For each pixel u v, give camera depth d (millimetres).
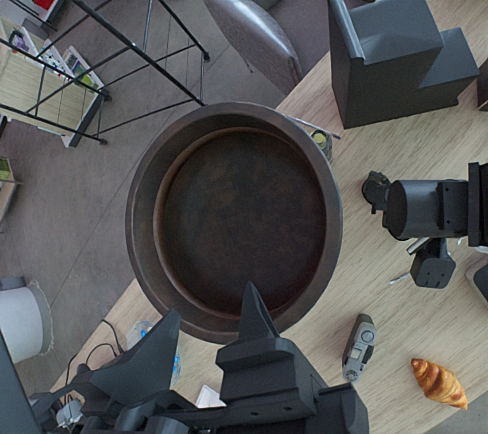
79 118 2160
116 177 2027
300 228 297
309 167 262
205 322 238
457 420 949
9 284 2514
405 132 395
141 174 265
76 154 2344
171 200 333
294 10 966
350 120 396
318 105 464
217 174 344
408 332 368
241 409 64
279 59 785
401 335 372
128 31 2205
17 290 2357
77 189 2278
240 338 100
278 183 313
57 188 2462
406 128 395
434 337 349
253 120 230
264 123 223
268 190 318
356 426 54
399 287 383
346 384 68
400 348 370
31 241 2676
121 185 1991
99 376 109
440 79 282
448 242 355
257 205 323
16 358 2054
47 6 2735
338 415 61
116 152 2057
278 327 193
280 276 299
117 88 2156
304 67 974
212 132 279
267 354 70
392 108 357
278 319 194
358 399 59
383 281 395
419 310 365
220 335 213
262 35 775
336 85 386
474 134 346
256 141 302
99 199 2106
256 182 325
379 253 402
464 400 303
